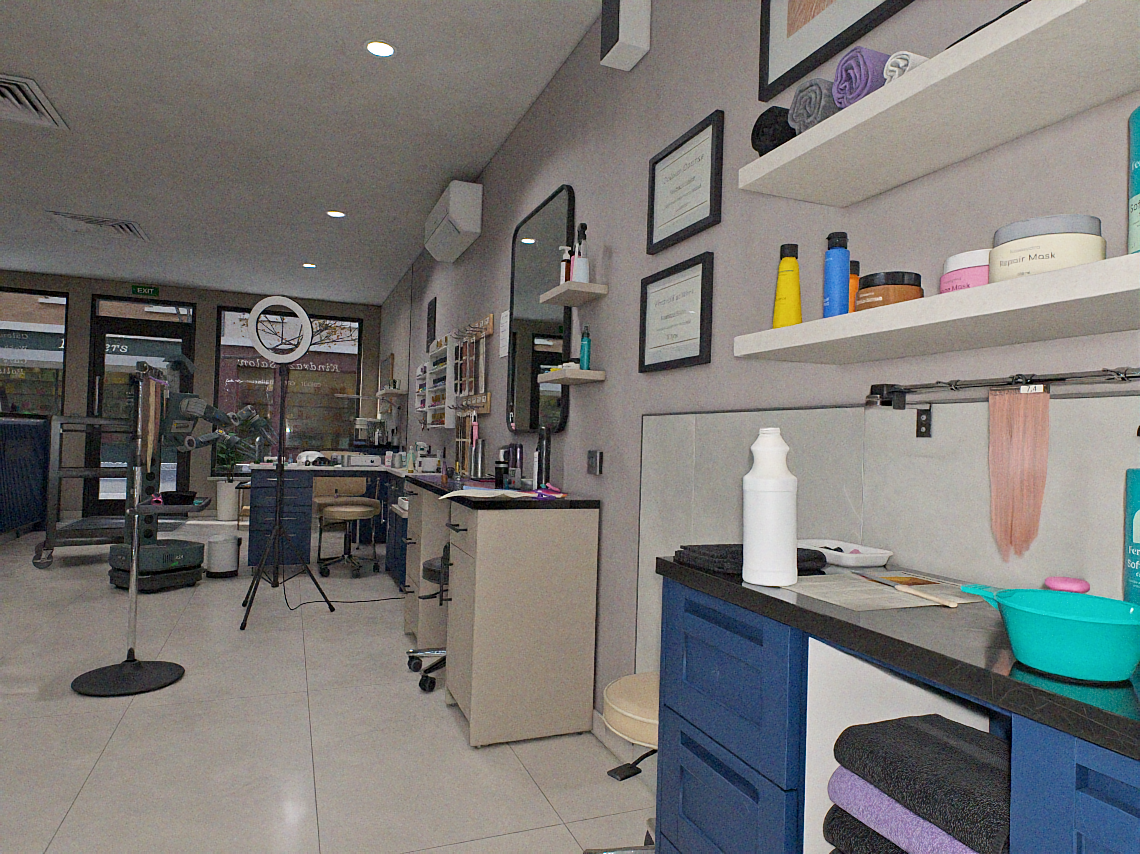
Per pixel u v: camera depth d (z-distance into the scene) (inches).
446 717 99.83
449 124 141.76
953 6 47.27
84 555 214.74
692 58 78.60
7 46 117.51
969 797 29.64
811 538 57.59
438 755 87.90
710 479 71.59
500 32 109.00
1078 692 24.11
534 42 111.46
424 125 142.57
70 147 159.59
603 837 70.87
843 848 34.77
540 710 93.11
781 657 37.81
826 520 56.07
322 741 90.85
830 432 56.01
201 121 143.94
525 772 84.14
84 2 104.60
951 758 32.85
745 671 41.12
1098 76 35.42
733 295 69.68
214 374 322.01
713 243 73.34
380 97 131.28
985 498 43.41
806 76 60.77
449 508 128.39
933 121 40.81
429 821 72.81
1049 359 40.45
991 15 44.63
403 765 84.95
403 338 273.22
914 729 36.14
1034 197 41.61
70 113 142.12
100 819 71.29
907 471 48.93
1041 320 34.53
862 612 34.90
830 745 37.76
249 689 108.24
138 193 189.68
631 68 92.84
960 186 46.28
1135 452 35.83
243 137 151.18
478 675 90.04
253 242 235.68
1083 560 37.97
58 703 100.52
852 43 55.82
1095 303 30.30
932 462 47.07
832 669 37.83
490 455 150.65
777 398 62.85
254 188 182.91
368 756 87.03
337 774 82.21
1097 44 32.67
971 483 44.34
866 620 33.30
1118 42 32.46
